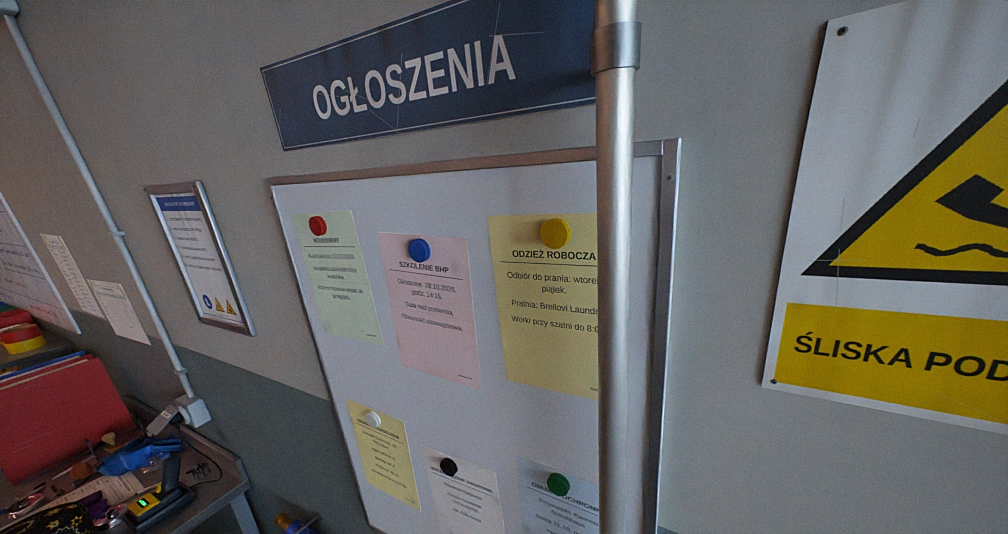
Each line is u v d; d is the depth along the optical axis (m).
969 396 0.275
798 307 0.304
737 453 0.373
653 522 0.434
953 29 0.225
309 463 0.921
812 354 0.311
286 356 0.790
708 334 0.348
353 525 0.913
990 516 0.295
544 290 0.406
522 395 0.474
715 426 0.375
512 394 0.483
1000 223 0.241
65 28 0.761
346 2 0.423
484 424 0.529
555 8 0.318
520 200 0.385
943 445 0.293
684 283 0.344
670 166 0.304
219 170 0.673
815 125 0.264
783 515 0.372
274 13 0.482
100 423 1.421
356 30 0.429
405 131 0.438
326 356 0.684
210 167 0.684
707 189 0.310
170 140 0.720
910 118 0.243
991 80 0.225
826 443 0.331
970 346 0.265
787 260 0.297
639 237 0.338
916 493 0.312
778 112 0.273
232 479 1.188
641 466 0.421
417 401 0.590
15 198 1.364
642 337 0.369
